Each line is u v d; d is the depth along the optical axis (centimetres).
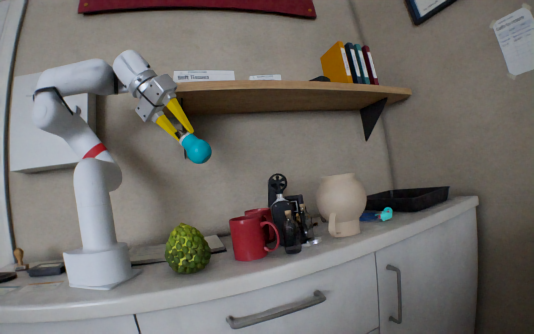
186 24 94.8
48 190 71.1
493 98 69.0
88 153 57.9
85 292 39.9
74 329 34.9
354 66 95.5
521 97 59.2
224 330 44.9
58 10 75.6
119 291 41.0
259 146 100.1
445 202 79.9
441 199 82.0
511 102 62.9
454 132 86.7
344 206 61.8
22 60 69.5
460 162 85.7
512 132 64.2
